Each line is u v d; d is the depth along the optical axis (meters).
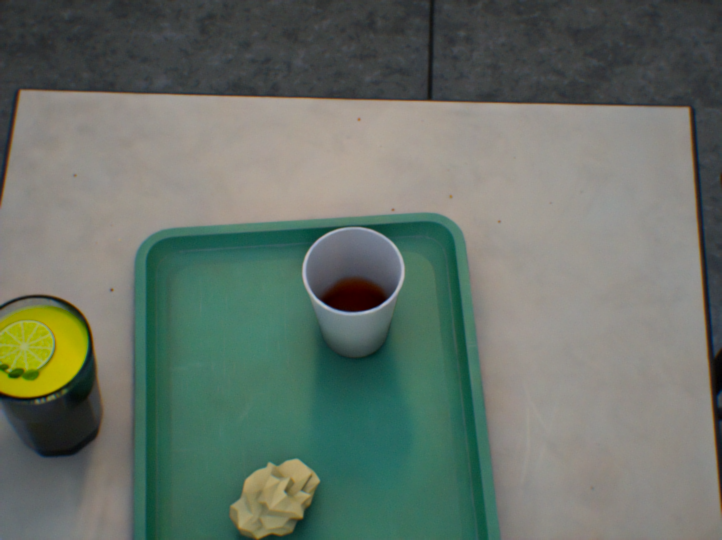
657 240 1.381
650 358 1.326
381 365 1.320
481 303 1.352
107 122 1.444
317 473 1.273
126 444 1.291
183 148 1.430
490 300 1.353
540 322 1.343
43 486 1.274
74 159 1.424
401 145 1.431
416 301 1.349
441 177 1.414
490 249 1.378
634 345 1.332
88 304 1.353
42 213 1.397
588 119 1.443
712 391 1.313
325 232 1.367
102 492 1.271
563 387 1.314
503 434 1.293
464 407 1.293
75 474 1.279
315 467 1.276
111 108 1.451
